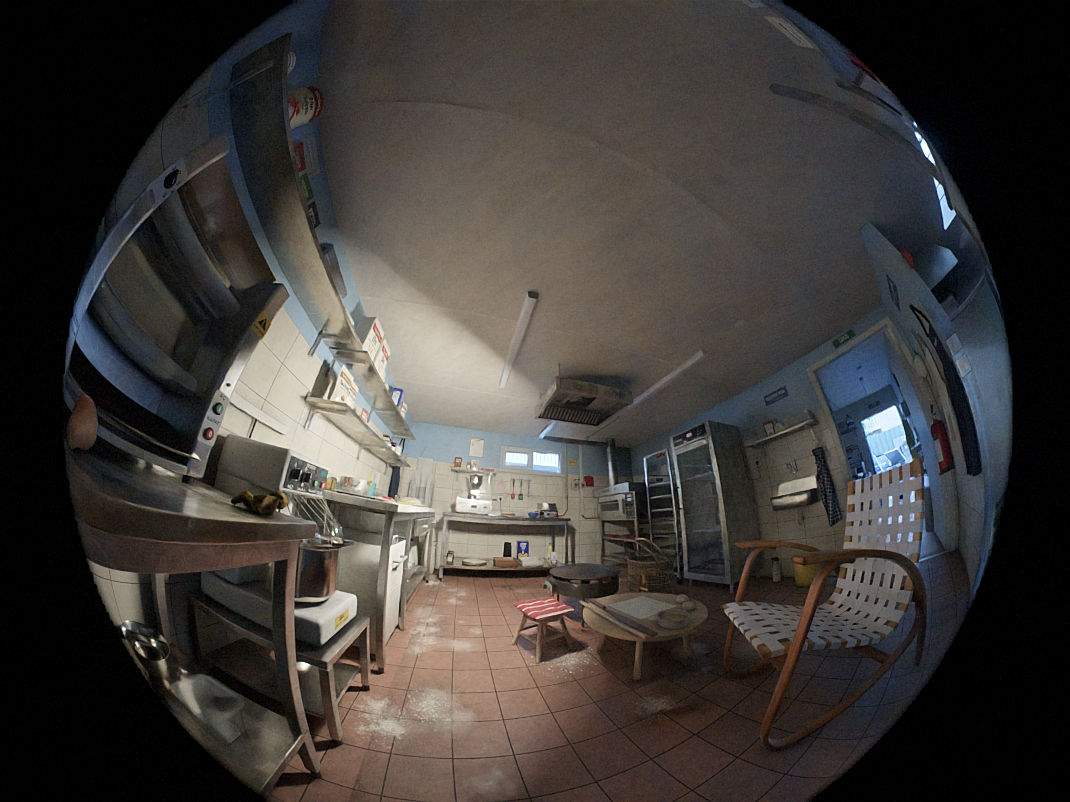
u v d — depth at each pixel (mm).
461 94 482
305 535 366
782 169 524
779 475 1857
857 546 463
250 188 313
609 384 2482
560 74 424
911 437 1361
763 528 1886
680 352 1924
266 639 288
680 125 533
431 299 1498
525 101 528
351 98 373
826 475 1329
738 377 2192
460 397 2843
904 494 285
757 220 811
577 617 1592
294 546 350
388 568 910
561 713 563
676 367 2132
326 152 551
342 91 326
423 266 1255
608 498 3710
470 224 1040
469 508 2903
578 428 3696
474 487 3173
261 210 403
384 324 1688
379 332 1500
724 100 369
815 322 1302
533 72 419
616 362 2125
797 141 365
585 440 3980
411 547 2468
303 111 235
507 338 1883
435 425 3720
